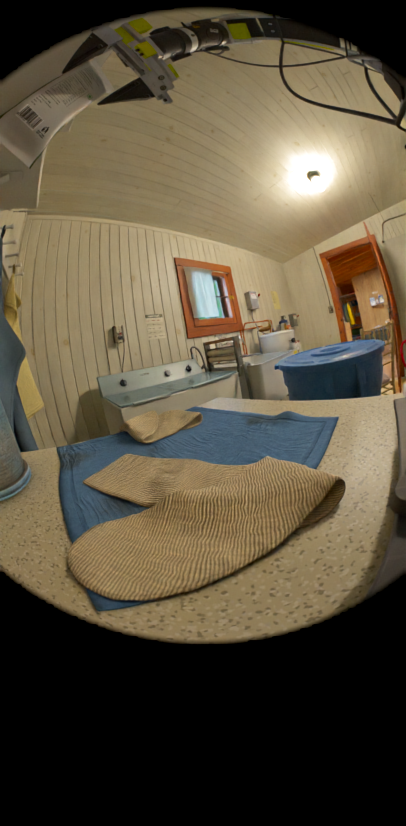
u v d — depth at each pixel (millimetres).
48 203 956
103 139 699
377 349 740
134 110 579
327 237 2549
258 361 1948
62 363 1040
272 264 3024
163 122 715
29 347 911
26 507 71
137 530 80
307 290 3018
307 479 96
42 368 945
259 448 188
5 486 76
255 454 178
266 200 1629
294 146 984
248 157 1099
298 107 624
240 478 131
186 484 131
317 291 2892
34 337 943
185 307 1731
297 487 93
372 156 915
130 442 250
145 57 63
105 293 1315
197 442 233
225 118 750
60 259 1118
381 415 155
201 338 1802
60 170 764
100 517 90
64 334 1082
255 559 52
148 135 783
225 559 53
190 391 1007
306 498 82
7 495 70
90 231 1291
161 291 1626
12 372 433
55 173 763
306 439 176
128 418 774
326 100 503
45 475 136
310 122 735
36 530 51
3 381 384
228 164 1152
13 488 82
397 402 113
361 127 637
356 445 130
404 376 1815
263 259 2861
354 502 68
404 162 813
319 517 69
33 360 915
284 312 2941
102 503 110
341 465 113
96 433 1070
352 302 5826
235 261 2380
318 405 259
